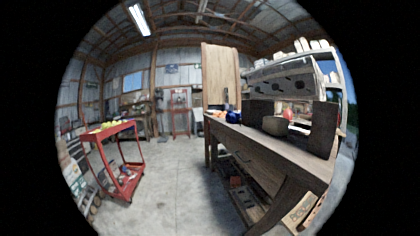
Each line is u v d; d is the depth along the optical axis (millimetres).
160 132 3106
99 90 1975
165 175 1235
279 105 776
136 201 657
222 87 1292
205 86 1206
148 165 1435
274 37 1791
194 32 2502
